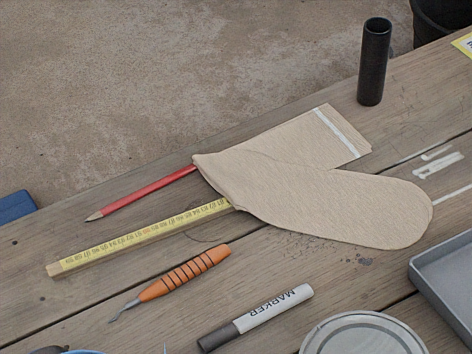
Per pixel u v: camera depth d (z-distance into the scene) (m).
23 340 0.768
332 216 0.827
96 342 0.761
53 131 1.604
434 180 0.853
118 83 1.677
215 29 1.762
